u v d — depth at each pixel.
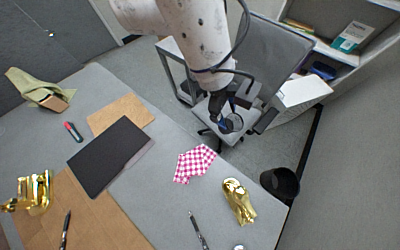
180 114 1.382
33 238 0.312
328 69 1.021
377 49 0.700
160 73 1.698
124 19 0.224
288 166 1.147
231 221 0.362
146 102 0.564
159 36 1.931
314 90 0.891
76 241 0.318
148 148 0.456
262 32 0.548
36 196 0.342
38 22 1.214
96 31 1.671
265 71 0.664
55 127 0.485
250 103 0.234
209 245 0.333
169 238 0.337
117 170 0.408
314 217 0.691
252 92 0.242
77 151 0.442
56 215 0.343
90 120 0.503
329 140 0.975
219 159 0.451
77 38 1.551
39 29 0.536
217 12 0.147
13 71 0.484
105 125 0.495
